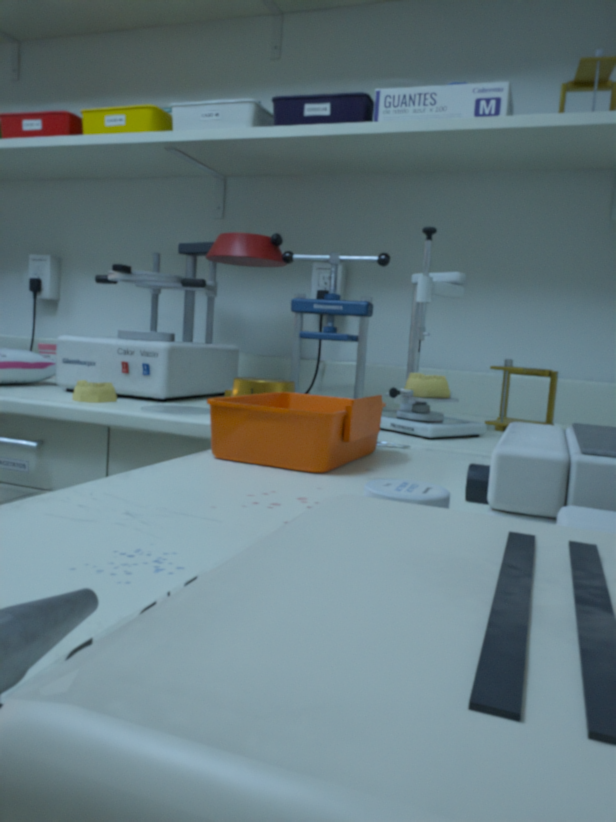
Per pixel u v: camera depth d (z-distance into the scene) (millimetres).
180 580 345
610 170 1302
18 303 1819
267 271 1563
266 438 660
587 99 1306
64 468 1130
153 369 1186
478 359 1414
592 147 1179
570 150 1204
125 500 499
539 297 1364
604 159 1243
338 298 1280
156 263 1446
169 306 1659
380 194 1459
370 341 1491
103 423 1054
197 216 1615
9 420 1163
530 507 390
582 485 379
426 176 1423
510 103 1182
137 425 1033
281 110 1265
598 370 1336
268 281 1564
